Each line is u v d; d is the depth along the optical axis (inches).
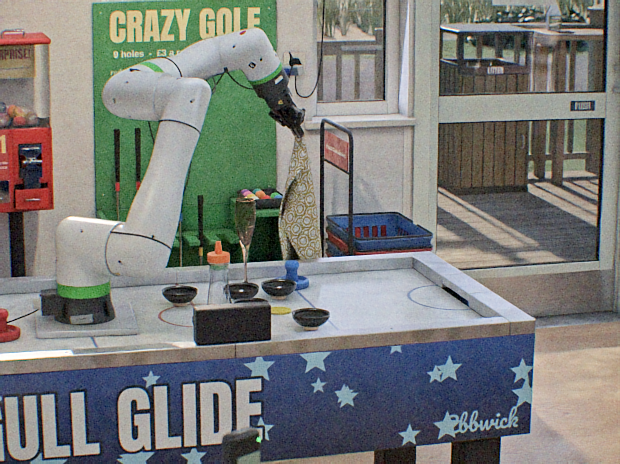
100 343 143.97
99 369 136.52
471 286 159.96
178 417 139.58
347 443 144.87
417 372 145.30
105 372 136.73
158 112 150.23
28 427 135.80
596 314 265.52
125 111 151.46
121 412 137.96
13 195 214.67
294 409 142.60
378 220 242.68
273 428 142.43
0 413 134.79
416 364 145.09
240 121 234.94
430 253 174.42
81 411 136.88
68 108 227.63
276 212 227.79
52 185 215.96
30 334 146.58
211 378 139.66
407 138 243.62
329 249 239.41
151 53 228.82
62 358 135.34
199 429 140.40
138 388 137.92
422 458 198.30
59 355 135.41
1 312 144.22
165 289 158.02
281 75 165.83
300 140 171.68
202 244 232.61
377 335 143.33
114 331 146.43
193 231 235.80
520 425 149.72
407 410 145.88
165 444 139.79
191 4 228.89
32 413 135.63
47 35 224.37
